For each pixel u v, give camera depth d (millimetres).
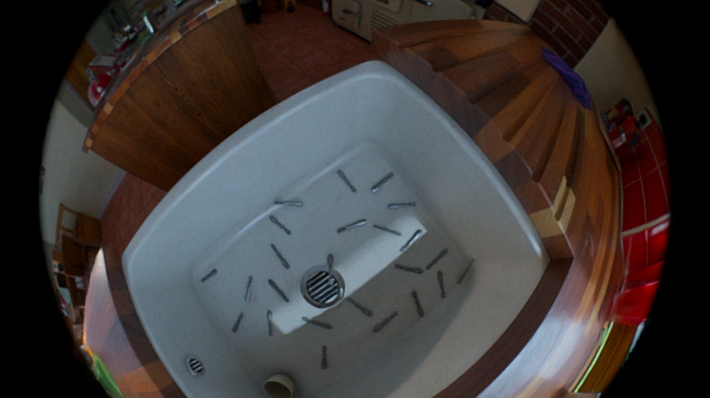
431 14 771
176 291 247
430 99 229
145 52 303
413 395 161
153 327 140
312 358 297
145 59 282
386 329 319
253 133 210
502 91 189
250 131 210
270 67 1410
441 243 367
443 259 358
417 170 342
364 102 293
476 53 217
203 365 176
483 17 581
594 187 158
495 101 181
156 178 763
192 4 374
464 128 214
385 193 394
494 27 276
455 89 187
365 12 1185
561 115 199
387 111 302
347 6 1192
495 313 208
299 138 274
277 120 218
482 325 208
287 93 1305
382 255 360
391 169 404
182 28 318
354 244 365
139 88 359
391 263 356
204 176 197
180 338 179
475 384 108
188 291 281
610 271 112
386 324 322
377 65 246
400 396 171
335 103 258
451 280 346
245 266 345
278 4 1727
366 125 354
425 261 357
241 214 328
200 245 297
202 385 139
